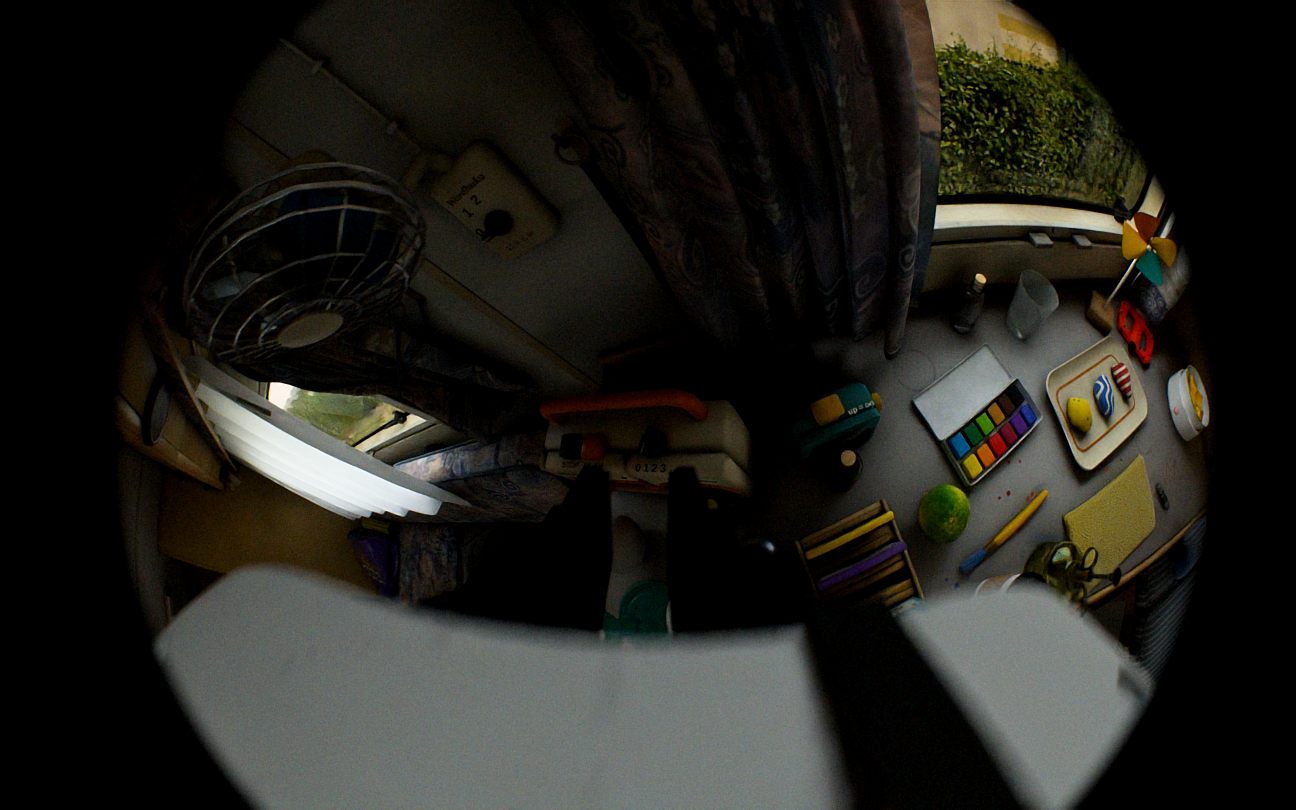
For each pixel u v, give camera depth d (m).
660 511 0.464
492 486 0.678
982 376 0.314
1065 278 0.227
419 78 0.119
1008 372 0.291
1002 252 0.244
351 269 0.134
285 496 1.006
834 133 0.149
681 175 0.214
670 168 0.203
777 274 0.322
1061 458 0.229
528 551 0.055
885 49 0.066
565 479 0.645
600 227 0.322
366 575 1.382
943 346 0.352
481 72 0.137
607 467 0.341
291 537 0.992
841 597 0.309
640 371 0.554
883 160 0.162
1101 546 0.154
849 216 0.204
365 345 0.347
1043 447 0.249
